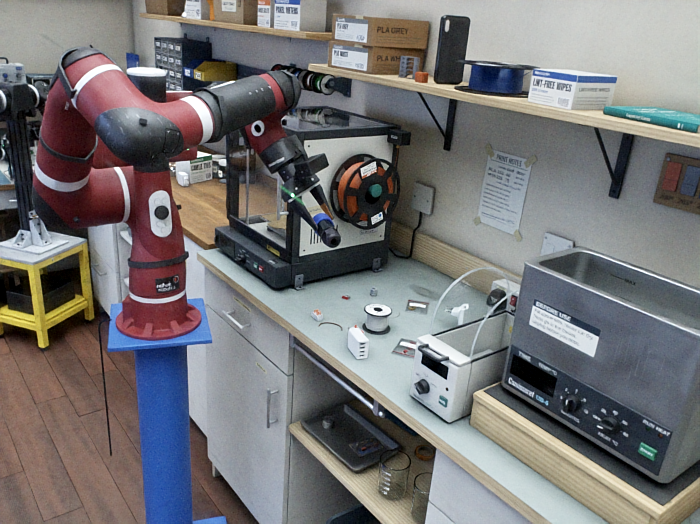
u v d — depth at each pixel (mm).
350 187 1644
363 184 1668
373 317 1523
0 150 2676
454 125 1816
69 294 3215
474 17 1689
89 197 1367
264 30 2164
